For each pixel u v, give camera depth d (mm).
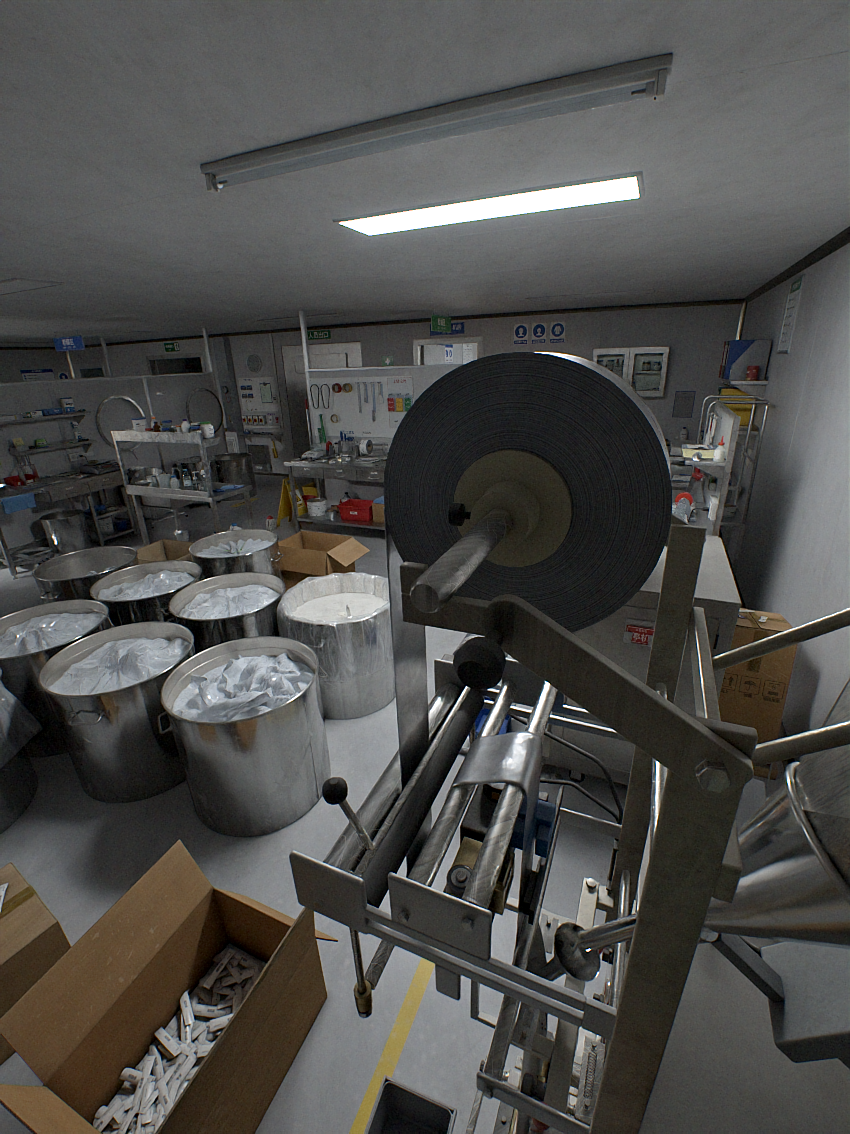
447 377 383
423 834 664
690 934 306
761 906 435
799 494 2837
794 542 2816
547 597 415
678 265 3387
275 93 1081
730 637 1765
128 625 2629
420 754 615
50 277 2985
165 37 873
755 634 2222
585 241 2615
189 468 6810
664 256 3063
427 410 399
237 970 1574
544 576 409
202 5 798
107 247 2349
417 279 3683
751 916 445
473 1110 914
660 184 1751
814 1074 578
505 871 606
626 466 355
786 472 3162
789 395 3318
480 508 369
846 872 372
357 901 442
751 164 1571
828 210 2098
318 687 2226
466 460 401
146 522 6588
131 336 8196
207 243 2373
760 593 3415
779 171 1634
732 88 1108
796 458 2984
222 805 2049
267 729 1959
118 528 5920
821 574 2342
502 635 273
